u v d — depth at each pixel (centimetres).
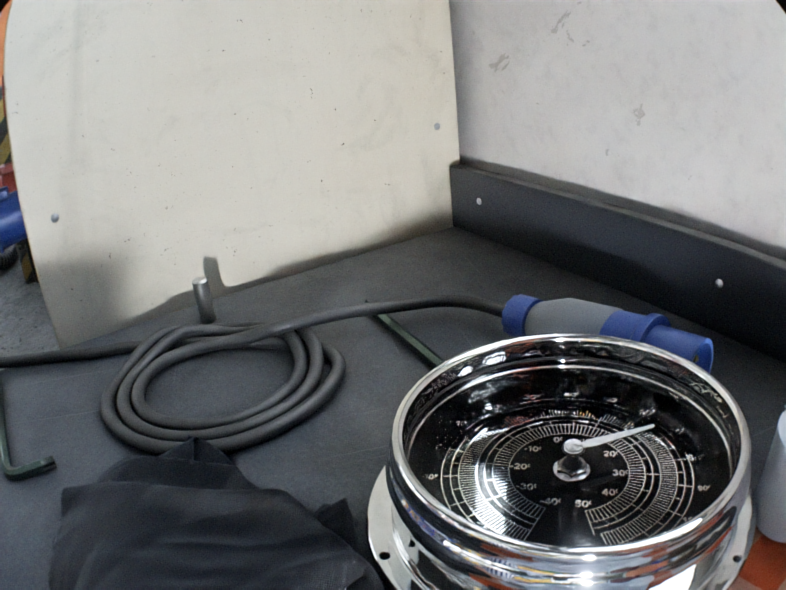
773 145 39.6
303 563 24.9
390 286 56.8
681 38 43.5
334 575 24.4
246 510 28.6
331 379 41.4
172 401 42.1
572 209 53.6
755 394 36.1
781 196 40.4
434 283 56.5
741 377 38.1
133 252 54.5
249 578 23.8
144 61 49.2
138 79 49.5
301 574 24.1
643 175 52.1
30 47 42.6
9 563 26.7
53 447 37.4
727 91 41.7
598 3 49.4
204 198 56.6
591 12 50.5
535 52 58.3
